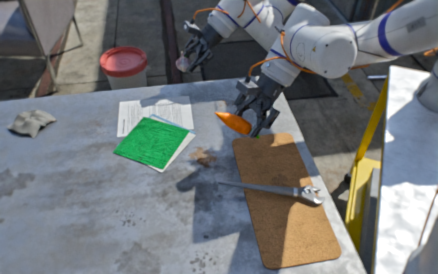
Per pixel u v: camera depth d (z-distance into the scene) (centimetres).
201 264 80.3
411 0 310.8
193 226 87.1
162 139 107.8
